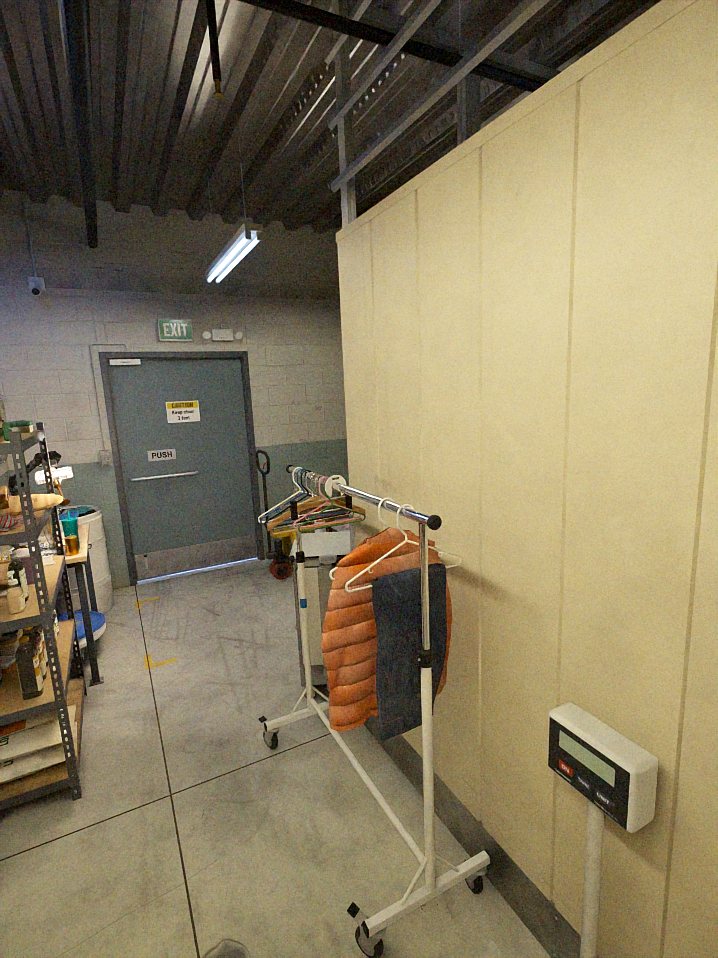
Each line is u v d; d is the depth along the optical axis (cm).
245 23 224.7
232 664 327.6
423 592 140.7
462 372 156.6
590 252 112.0
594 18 220.5
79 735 247.7
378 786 222.2
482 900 171.3
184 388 474.2
